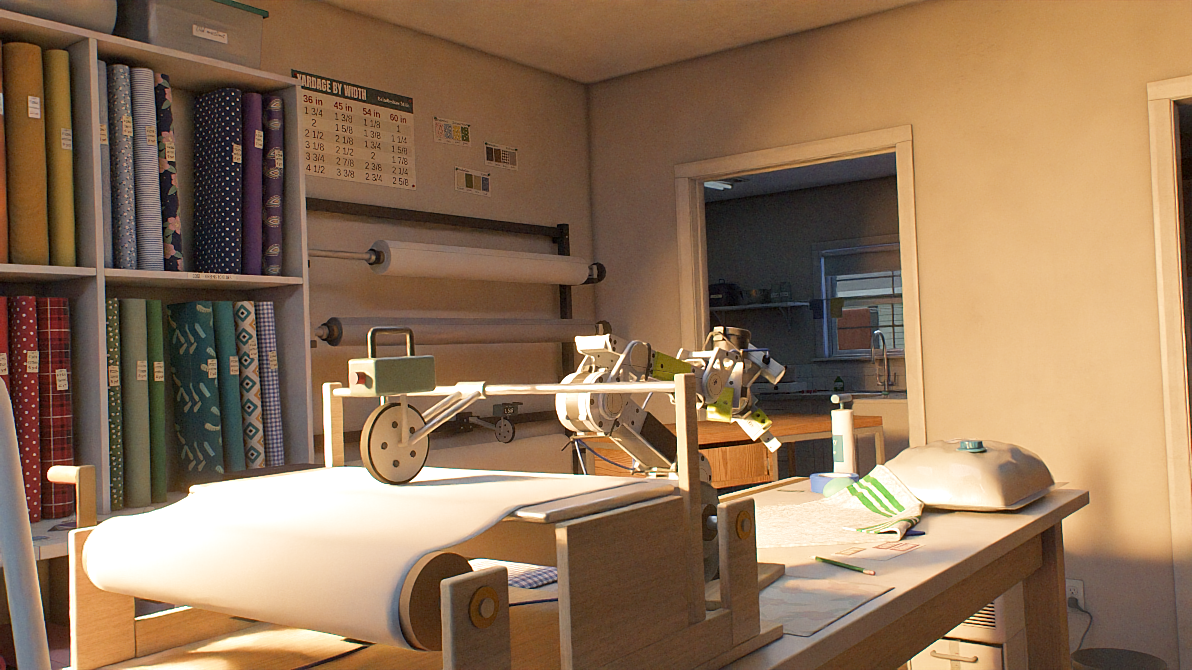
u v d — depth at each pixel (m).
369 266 3.811
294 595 0.938
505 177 4.436
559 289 4.641
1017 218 3.752
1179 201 3.485
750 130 4.405
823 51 4.203
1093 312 3.603
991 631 3.458
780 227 8.542
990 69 3.809
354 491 1.162
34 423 2.572
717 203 8.903
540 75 4.659
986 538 1.860
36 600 0.891
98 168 2.686
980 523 2.016
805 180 8.015
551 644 1.223
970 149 3.852
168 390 3.118
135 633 1.245
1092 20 3.604
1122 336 3.549
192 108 3.227
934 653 3.536
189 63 2.936
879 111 4.062
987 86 3.815
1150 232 3.498
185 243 3.185
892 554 1.744
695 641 1.114
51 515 2.620
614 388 1.187
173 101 3.177
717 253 8.904
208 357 2.963
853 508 2.224
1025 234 3.736
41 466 2.628
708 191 8.362
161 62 2.918
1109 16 3.573
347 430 3.694
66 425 2.647
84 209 2.706
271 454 3.124
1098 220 3.593
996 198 3.796
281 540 0.996
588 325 4.426
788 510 2.238
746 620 1.204
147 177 2.834
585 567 0.968
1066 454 3.656
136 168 2.839
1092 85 3.604
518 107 4.527
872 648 1.575
